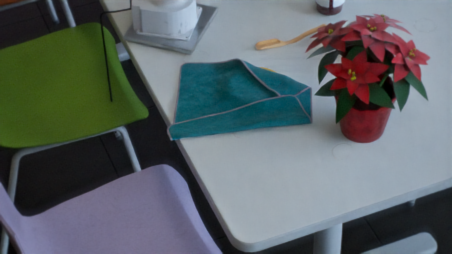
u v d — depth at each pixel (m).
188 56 2.674
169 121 2.517
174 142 3.540
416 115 2.509
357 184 2.364
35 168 3.474
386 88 2.433
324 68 2.343
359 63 2.289
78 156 3.507
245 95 2.553
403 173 2.384
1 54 3.153
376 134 2.437
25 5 4.061
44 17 4.009
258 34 2.726
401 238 3.237
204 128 2.484
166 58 2.671
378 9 2.783
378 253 3.148
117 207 2.740
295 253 3.207
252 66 2.605
